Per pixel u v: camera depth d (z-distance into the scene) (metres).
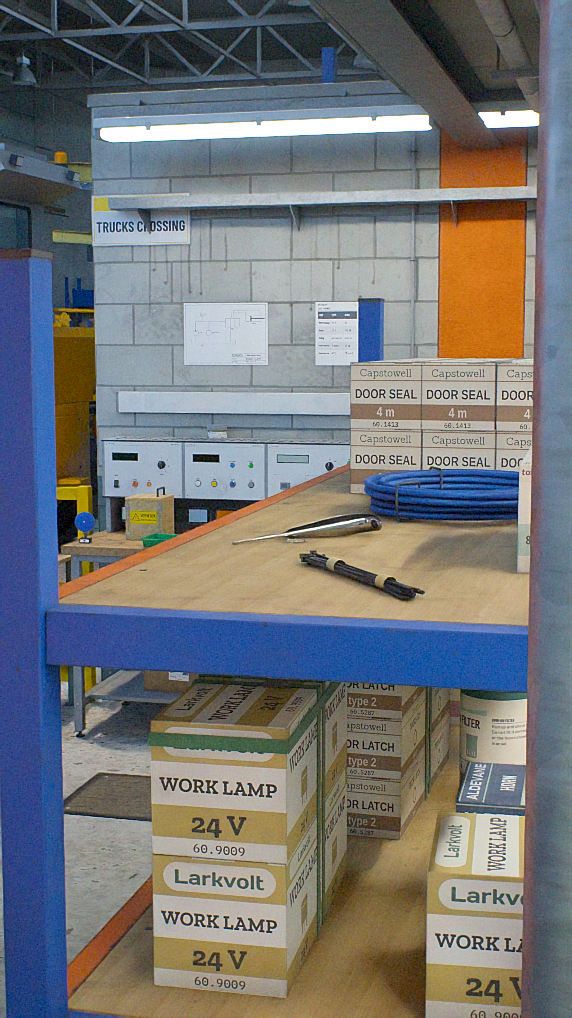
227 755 1.197
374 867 1.513
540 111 0.255
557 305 0.252
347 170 6.556
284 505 1.817
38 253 1.091
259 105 5.905
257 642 1.082
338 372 6.681
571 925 0.263
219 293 6.779
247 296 6.746
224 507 6.902
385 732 1.585
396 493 1.638
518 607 1.130
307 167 6.601
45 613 1.123
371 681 1.063
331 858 1.410
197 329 6.822
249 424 6.820
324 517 1.696
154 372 6.908
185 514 6.957
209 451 6.619
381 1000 1.209
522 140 6.346
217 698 1.278
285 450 6.527
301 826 1.257
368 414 1.935
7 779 1.140
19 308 1.089
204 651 1.093
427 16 4.311
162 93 6.715
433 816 1.673
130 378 6.943
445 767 1.863
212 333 6.806
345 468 2.333
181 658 1.099
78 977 1.256
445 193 6.286
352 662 1.065
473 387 1.884
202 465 6.636
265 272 6.711
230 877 1.210
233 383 6.816
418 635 1.050
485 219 6.428
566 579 0.256
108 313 6.930
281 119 5.850
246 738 1.191
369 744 1.592
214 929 1.219
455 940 1.159
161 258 6.829
